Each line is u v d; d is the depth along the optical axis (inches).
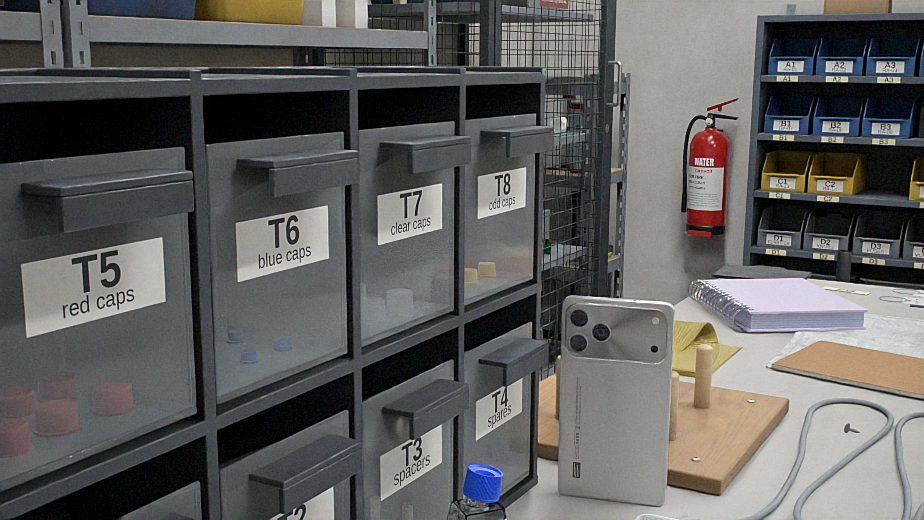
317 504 23.61
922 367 46.41
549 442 36.17
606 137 138.90
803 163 149.62
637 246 166.13
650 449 32.08
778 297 55.96
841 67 136.03
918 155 143.07
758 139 142.12
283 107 23.98
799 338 51.76
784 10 148.86
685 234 161.80
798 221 151.08
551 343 150.38
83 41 70.78
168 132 19.25
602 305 31.62
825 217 144.90
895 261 135.87
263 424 25.97
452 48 146.66
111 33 72.89
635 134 163.17
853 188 138.56
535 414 33.36
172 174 17.46
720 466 34.10
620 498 32.67
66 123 20.60
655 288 165.78
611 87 138.95
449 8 111.57
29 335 16.41
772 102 144.62
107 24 72.51
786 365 46.55
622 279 159.99
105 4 73.53
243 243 20.55
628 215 166.02
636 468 32.33
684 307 58.58
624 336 31.61
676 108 159.18
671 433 36.33
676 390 36.07
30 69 20.69
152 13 77.40
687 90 157.86
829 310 53.13
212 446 20.27
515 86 31.71
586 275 148.12
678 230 162.26
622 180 155.98
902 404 42.18
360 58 129.02
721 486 33.14
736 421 38.37
